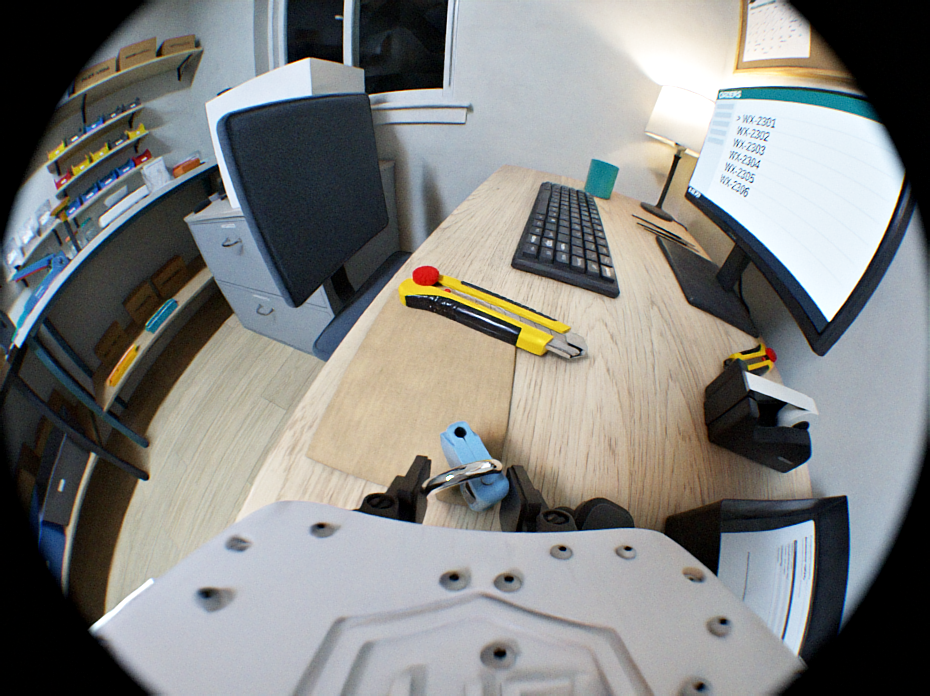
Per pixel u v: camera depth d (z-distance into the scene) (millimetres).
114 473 431
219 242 689
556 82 495
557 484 150
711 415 169
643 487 144
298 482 137
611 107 498
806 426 100
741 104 155
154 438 662
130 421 655
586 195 508
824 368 138
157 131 436
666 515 128
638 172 620
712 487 136
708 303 287
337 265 575
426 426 169
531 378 203
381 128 734
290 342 1081
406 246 1130
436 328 226
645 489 143
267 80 300
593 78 447
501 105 601
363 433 161
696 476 144
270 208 342
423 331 223
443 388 189
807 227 108
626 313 266
